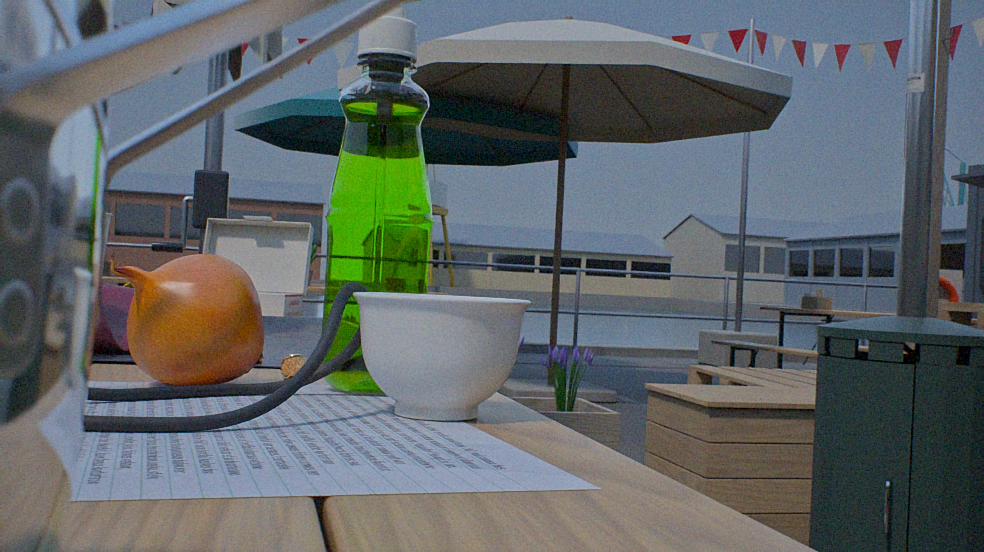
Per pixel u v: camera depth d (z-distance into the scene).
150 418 0.383
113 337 0.694
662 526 0.273
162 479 0.300
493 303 0.440
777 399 3.220
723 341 8.134
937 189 3.790
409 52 0.558
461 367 0.441
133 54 0.080
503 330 0.450
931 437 1.994
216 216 2.014
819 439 2.172
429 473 0.330
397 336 0.441
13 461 0.084
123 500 0.272
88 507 0.262
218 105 0.125
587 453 0.388
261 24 0.090
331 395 0.535
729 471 3.098
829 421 2.135
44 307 0.087
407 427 0.431
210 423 0.391
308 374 0.424
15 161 0.076
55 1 0.086
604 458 0.379
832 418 2.124
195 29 0.083
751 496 3.116
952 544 1.991
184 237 2.024
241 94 0.125
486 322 0.443
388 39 0.551
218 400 0.491
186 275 0.521
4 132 0.075
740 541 0.260
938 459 1.991
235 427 0.408
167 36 0.081
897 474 2.011
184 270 0.524
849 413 2.082
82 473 0.303
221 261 0.537
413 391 0.447
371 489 0.300
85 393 0.106
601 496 0.308
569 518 0.277
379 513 0.271
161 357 0.514
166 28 0.080
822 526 2.140
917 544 1.995
